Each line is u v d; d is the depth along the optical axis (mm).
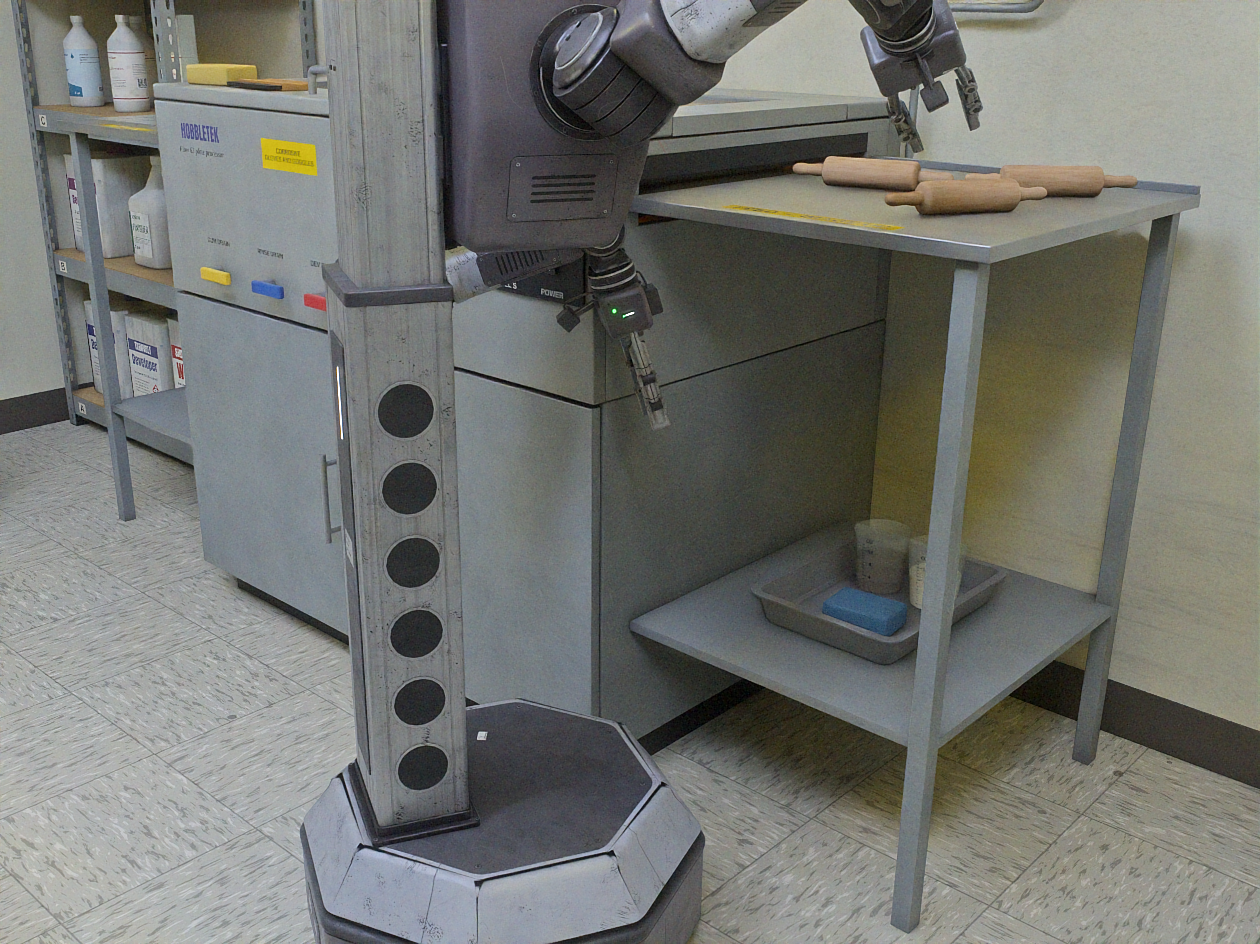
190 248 2480
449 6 1271
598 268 1680
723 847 1956
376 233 1317
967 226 1562
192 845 1946
